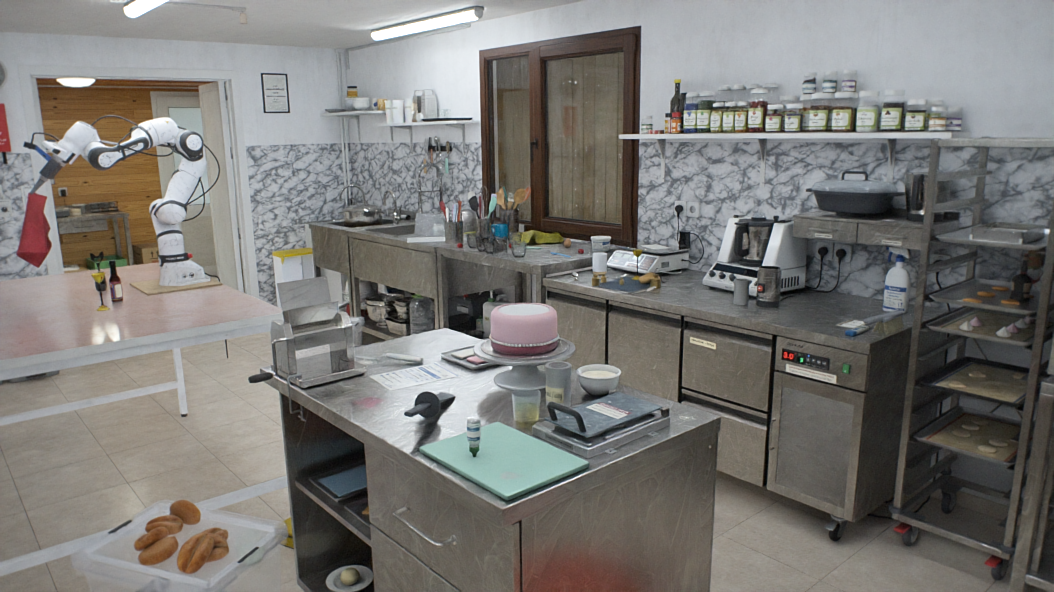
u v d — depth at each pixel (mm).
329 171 6613
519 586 1444
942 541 2872
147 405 4515
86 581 2712
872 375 2662
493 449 1602
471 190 5422
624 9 4100
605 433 1650
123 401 4590
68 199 7595
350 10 4492
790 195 3518
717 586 2627
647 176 4160
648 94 4067
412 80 5786
